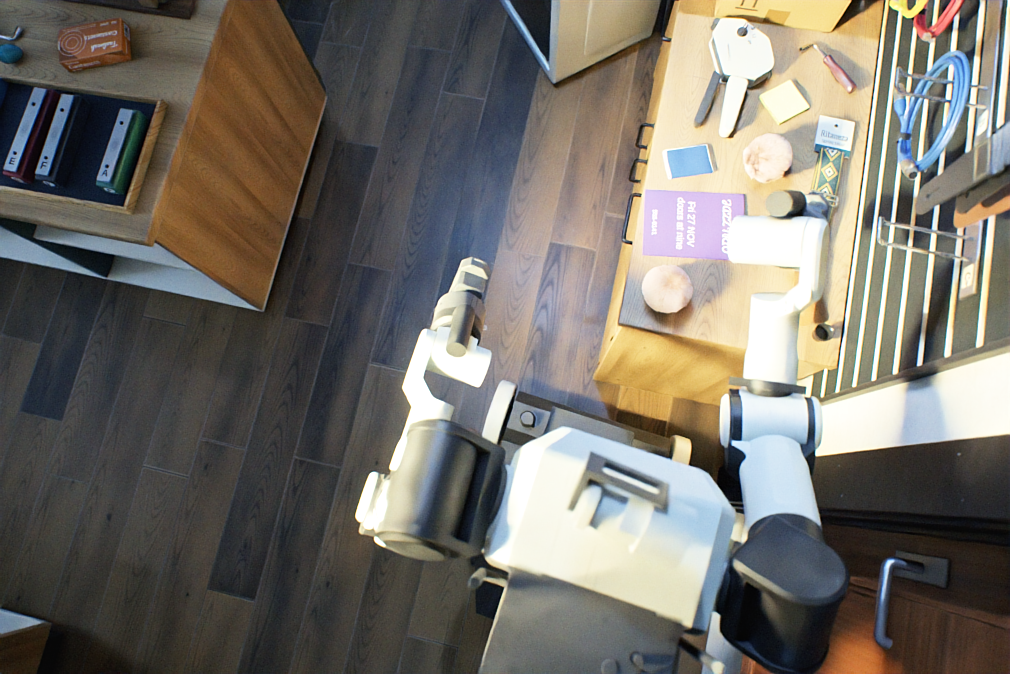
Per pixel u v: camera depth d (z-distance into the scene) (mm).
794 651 786
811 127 1500
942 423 1016
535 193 2361
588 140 2385
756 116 1512
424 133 2429
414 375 1137
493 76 2455
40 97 1525
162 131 1554
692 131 1515
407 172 2405
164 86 1576
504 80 2449
